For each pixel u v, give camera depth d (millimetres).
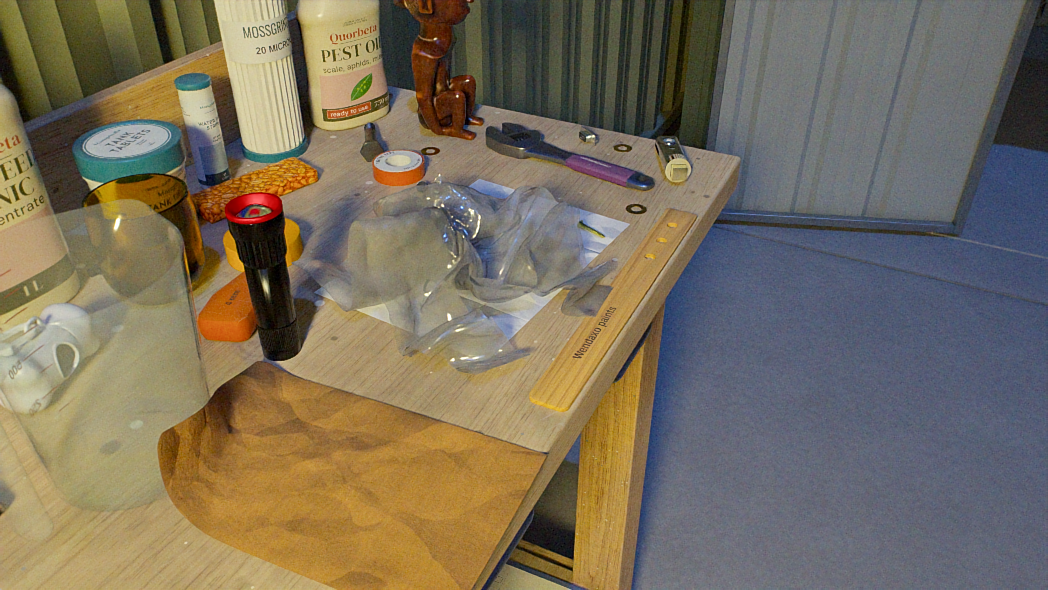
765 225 2512
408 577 476
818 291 2235
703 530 1595
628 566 1227
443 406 592
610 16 2289
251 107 864
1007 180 2745
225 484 527
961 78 2223
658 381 1940
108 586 472
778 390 1917
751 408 1868
